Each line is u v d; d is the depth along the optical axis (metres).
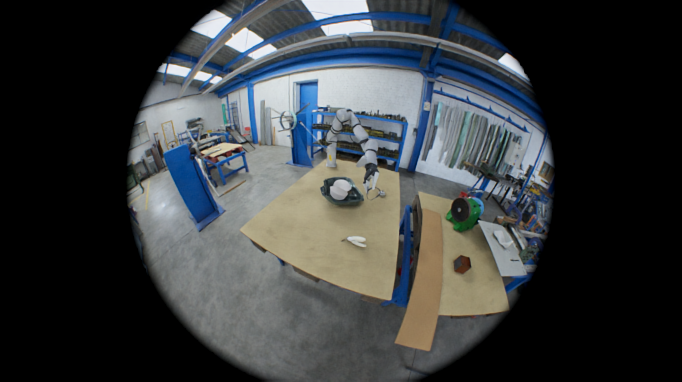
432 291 0.521
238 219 1.710
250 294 0.886
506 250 0.414
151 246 0.710
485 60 0.905
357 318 0.832
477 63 1.312
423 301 0.482
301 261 0.540
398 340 0.327
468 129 2.463
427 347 0.259
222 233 1.429
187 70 2.098
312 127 3.441
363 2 0.991
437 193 2.649
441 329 0.594
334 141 1.288
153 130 2.211
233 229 1.534
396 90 2.814
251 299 0.845
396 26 1.379
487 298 0.360
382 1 0.892
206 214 1.579
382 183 1.181
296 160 3.413
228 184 2.487
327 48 2.473
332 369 0.417
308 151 4.476
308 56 2.700
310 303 0.937
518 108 1.308
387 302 0.838
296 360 0.454
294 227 0.710
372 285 0.457
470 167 2.740
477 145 2.405
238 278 0.990
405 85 2.666
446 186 2.953
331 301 0.973
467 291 0.460
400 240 1.624
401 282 0.758
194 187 1.339
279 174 3.000
